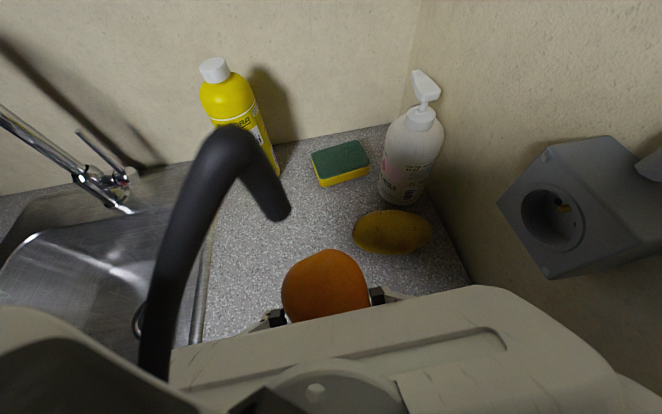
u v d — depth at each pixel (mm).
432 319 112
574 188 144
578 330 199
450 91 313
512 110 225
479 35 248
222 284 360
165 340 53
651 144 137
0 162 463
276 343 122
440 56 321
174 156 510
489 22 233
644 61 134
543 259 174
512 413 67
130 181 429
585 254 144
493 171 263
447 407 70
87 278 548
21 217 479
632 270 156
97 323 519
